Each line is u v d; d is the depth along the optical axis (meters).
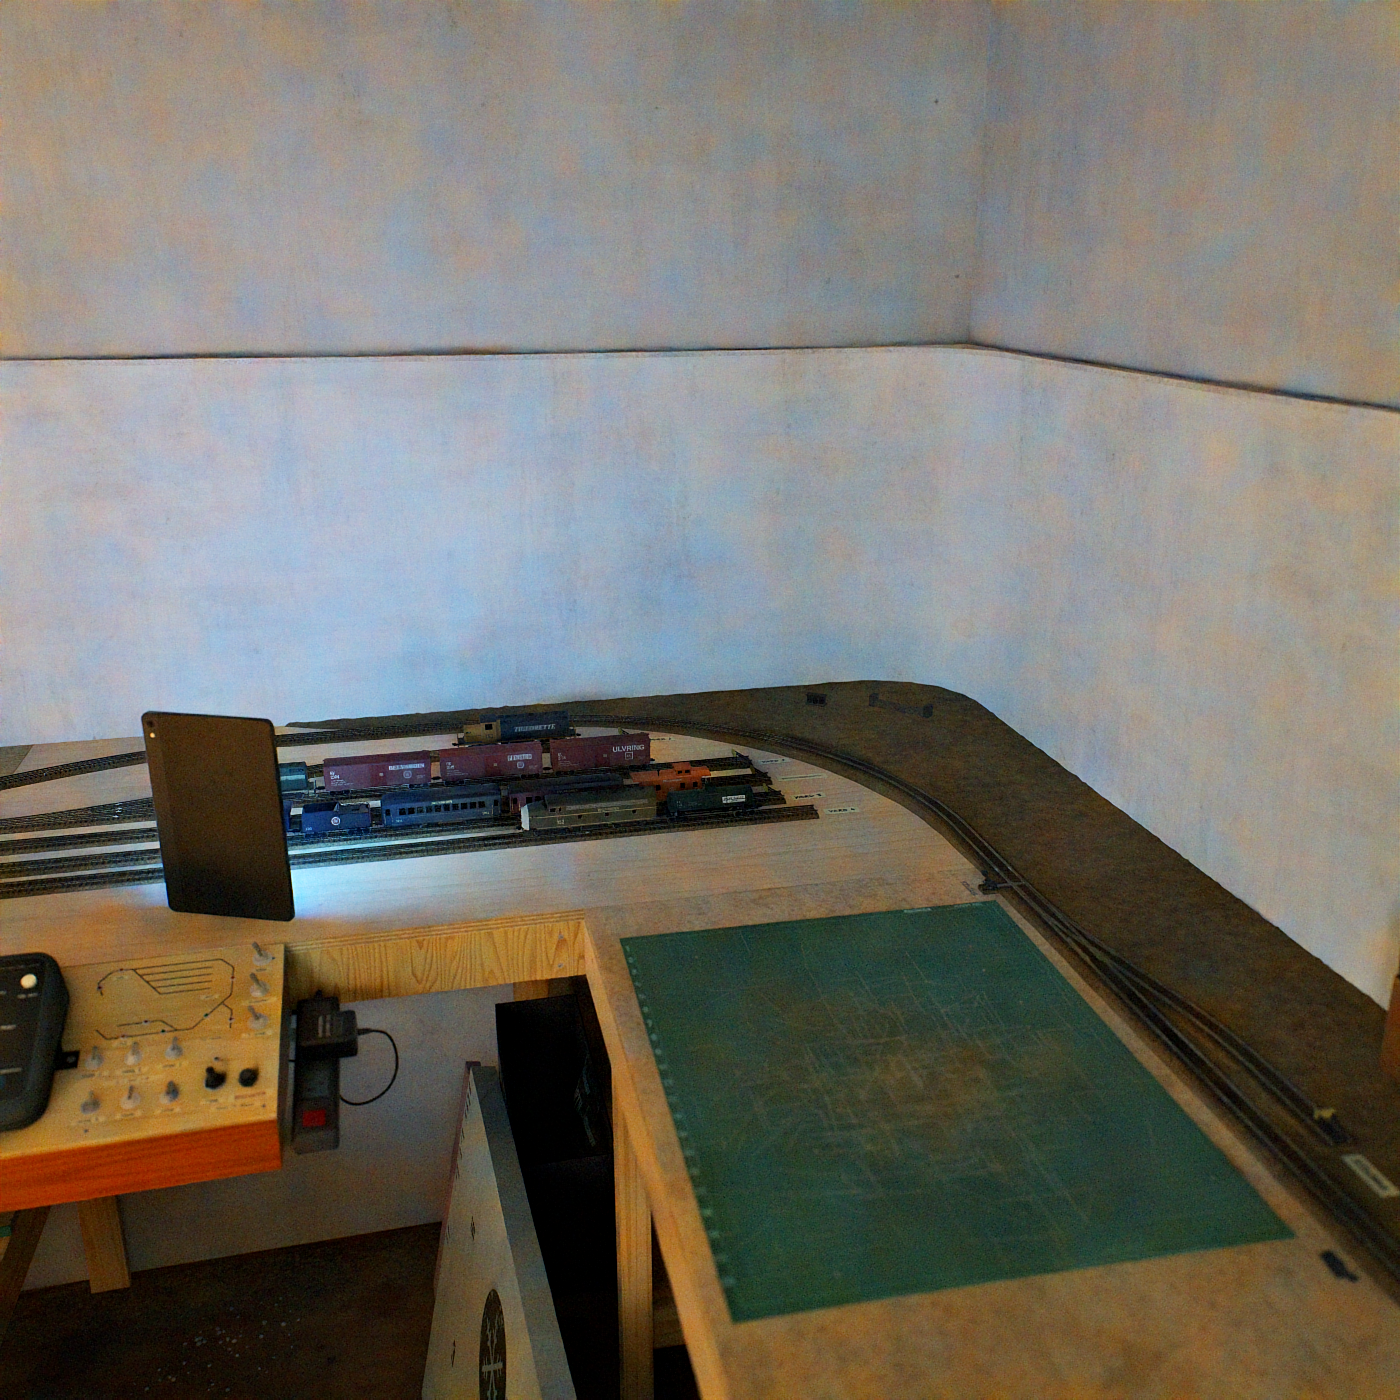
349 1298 2.402
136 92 1.869
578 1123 2.036
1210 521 1.574
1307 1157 1.124
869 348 2.187
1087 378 1.827
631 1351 1.666
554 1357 1.512
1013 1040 1.297
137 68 1.860
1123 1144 1.148
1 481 1.965
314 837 1.725
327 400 2.028
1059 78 1.892
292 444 2.037
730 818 1.789
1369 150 1.318
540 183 2.019
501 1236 1.721
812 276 2.153
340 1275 2.455
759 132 2.066
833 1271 1.007
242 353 2.002
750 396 2.170
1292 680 1.450
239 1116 1.315
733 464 2.199
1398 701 1.299
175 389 1.977
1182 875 1.640
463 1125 2.051
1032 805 1.846
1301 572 1.423
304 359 2.002
